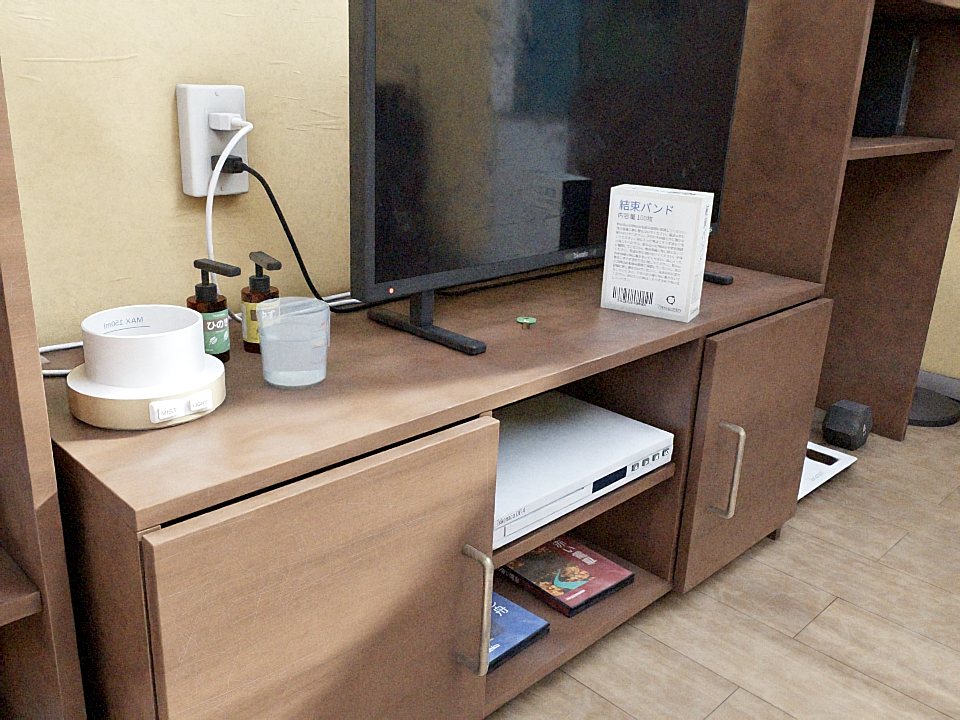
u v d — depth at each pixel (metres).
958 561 1.427
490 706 0.974
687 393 1.128
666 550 1.206
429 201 0.942
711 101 1.288
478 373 0.886
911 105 1.740
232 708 0.677
